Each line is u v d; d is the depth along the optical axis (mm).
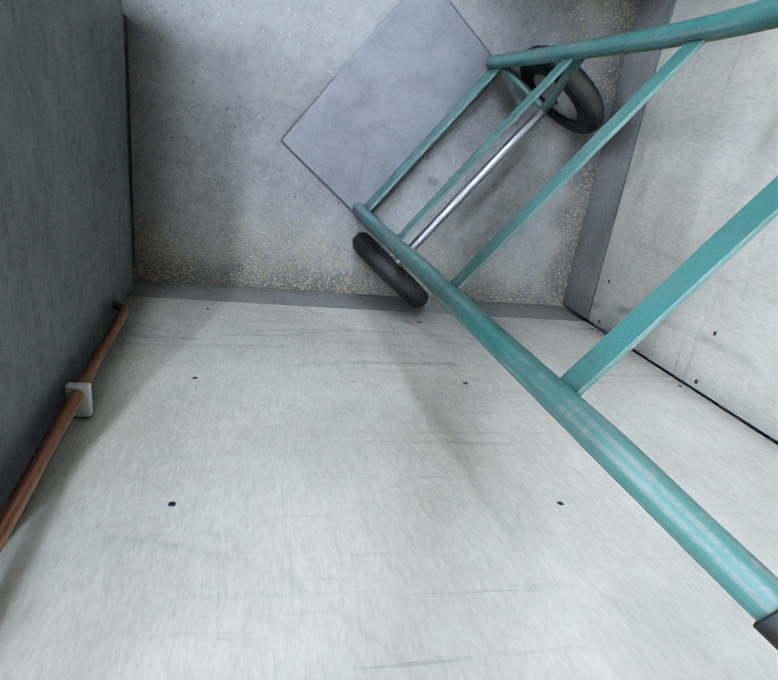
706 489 720
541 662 455
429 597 504
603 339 464
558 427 828
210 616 459
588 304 1340
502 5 1164
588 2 1190
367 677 425
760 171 906
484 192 1306
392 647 452
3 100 506
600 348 460
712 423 901
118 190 988
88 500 569
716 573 340
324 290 1330
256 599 480
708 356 992
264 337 1017
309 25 1120
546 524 618
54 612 445
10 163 523
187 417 735
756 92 922
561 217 1361
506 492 664
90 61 782
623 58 1245
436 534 581
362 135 1208
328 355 975
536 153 1293
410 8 1133
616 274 1240
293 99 1165
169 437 688
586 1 1189
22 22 550
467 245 1348
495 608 501
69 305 721
